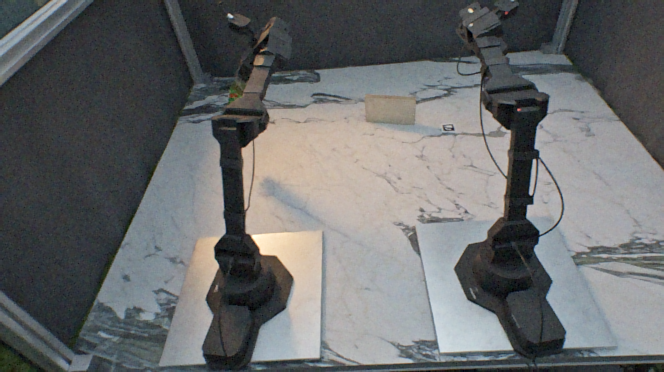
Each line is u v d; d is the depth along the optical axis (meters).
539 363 0.896
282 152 1.448
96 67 1.180
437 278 1.017
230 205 0.902
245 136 0.863
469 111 1.519
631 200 1.156
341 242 1.142
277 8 1.663
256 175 1.374
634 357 0.874
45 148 0.961
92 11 1.171
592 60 1.559
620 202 1.154
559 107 1.486
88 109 1.114
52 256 0.955
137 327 1.014
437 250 1.076
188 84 1.816
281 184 1.331
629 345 0.881
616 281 0.987
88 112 1.113
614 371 1.482
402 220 1.178
